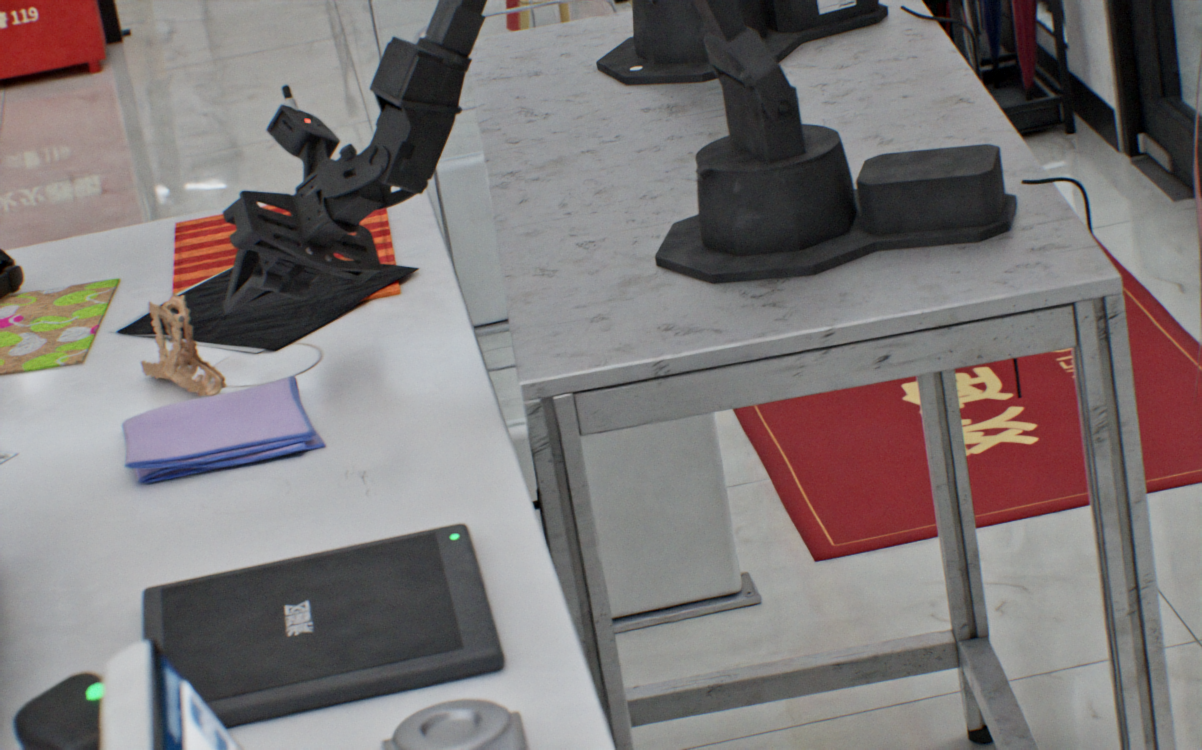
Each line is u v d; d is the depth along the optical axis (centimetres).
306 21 802.4
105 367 294.8
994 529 455.9
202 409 274.3
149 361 294.4
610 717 272.5
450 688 220.8
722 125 320.6
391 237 316.7
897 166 281.0
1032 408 493.4
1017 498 463.2
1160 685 275.3
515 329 274.6
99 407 285.1
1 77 784.3
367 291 300.9
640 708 392.8
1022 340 264.6
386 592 233.3
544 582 234.7
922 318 263.2
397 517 250.6
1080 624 423.9
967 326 263.9
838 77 329.8
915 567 448.4
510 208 306.5
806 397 512.7
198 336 297.6
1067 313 264.2
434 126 270.2
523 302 280.7
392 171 269.4
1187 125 570.4
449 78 269.3
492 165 320.6
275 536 251.0
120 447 274.9
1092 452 268.1
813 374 264.2
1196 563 435.3
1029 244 273.6
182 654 229.0
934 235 276.8
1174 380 494.7
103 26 804.7
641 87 338.2
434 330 289.7
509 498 250.5
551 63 352.9
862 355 264.0
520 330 274.1
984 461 477.5
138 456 266.6
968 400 500.6
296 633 229.1
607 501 439.4
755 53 275.8
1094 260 267.4
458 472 257.2
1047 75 630.5
